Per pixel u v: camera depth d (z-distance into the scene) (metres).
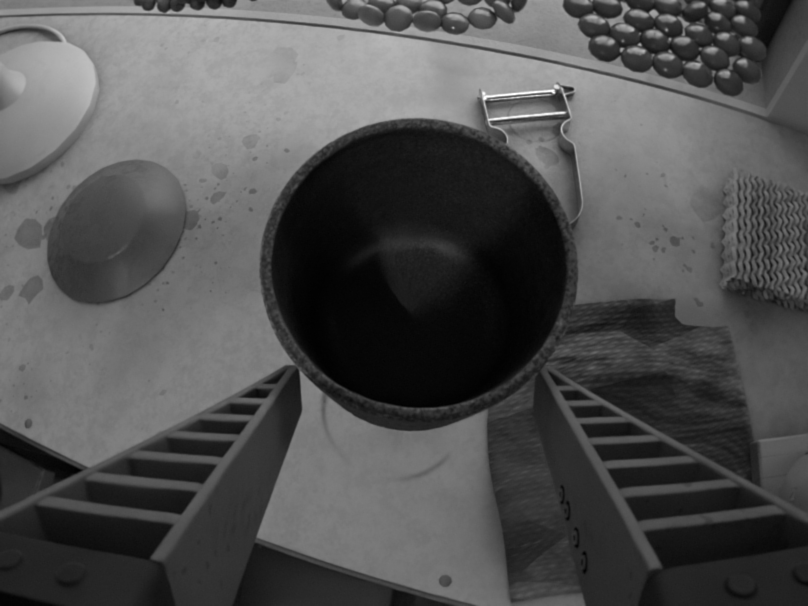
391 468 0.360
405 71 0.478
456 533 0.341
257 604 0.935
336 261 0.212
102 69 0.523
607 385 0.357
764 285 0.357
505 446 0.355
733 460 0.335
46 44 0.517
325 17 0.513
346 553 0.343
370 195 0.188
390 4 0.300
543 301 0.164
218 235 0.435
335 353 0.207
